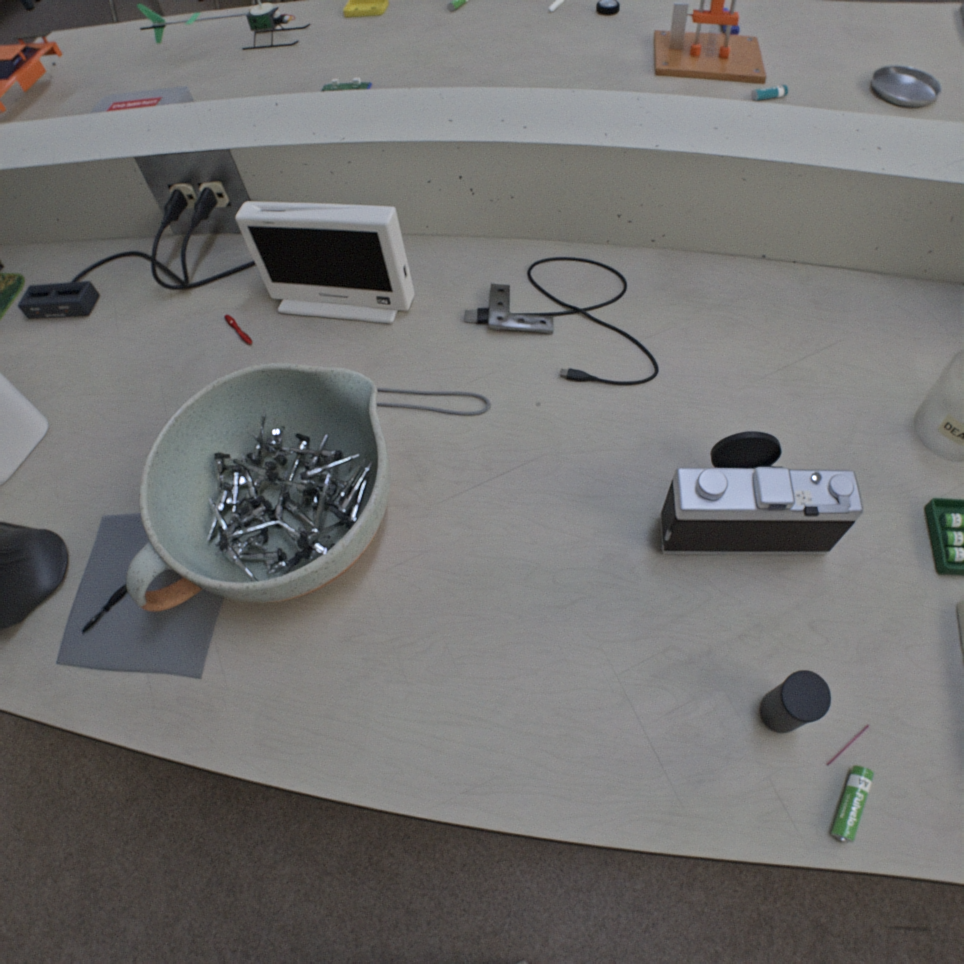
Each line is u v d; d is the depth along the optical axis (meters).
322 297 0.658
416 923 1.035
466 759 0.454
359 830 1.119
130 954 1.039
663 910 1.004
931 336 0.583
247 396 0.550
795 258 0.637
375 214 0.560
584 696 0.466
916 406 0.548
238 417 0.559
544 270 0.666
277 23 0.968
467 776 0.448
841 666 0.452
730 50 0.836
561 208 0.646
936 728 0.422
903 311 0.601
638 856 1.051
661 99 0.605
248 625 0.517
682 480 0.454
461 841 1.095
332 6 1.043
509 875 1.059
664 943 0.979
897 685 0.440
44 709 0.497
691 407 0.571
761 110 0.586
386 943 1.023
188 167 0.666
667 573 0.503
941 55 0.818
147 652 0.512
